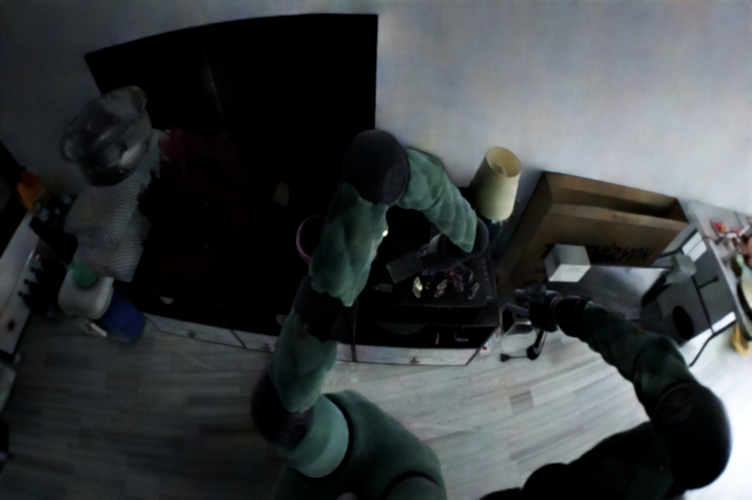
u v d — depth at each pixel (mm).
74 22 721
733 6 577
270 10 827
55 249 1448
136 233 939
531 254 1423
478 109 1075
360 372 1480
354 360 1448
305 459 486
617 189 1262
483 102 1052
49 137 1084
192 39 850
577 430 1332
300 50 913
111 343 1393
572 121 1061
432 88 1028
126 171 835
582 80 930
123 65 873
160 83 952
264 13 832
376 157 383
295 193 1188
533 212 1321
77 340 1359
